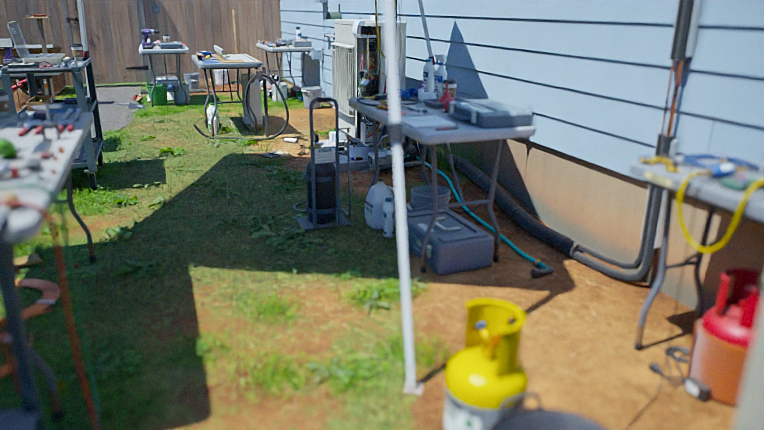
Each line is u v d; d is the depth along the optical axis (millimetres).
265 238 3494
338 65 5483
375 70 4796
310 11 8551
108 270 2996
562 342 2432
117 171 4756
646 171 2120
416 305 2725
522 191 3918
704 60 2485
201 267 3089
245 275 3013
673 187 2014
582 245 3188
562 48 3341
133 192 4322
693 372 2148
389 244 3423
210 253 3275
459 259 3022
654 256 2893
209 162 5165
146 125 6649
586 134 3239
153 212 3919
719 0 2394
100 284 2902
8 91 3935
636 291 2877
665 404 2056
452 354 2343
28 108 4406
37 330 2488
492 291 2859
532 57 3628
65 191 4314
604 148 3113
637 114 2874
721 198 1843
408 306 2061
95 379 2166
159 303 2723
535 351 2368
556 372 2233
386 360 2296
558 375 2214
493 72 4051
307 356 2320
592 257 3265
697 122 2558
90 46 9579
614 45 2964
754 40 2275
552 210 3630
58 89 8828
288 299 2770
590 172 3266
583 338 2463
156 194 4281
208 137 6038
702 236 2309
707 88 2491
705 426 1946
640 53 2809
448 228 3147
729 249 2495
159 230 3581
